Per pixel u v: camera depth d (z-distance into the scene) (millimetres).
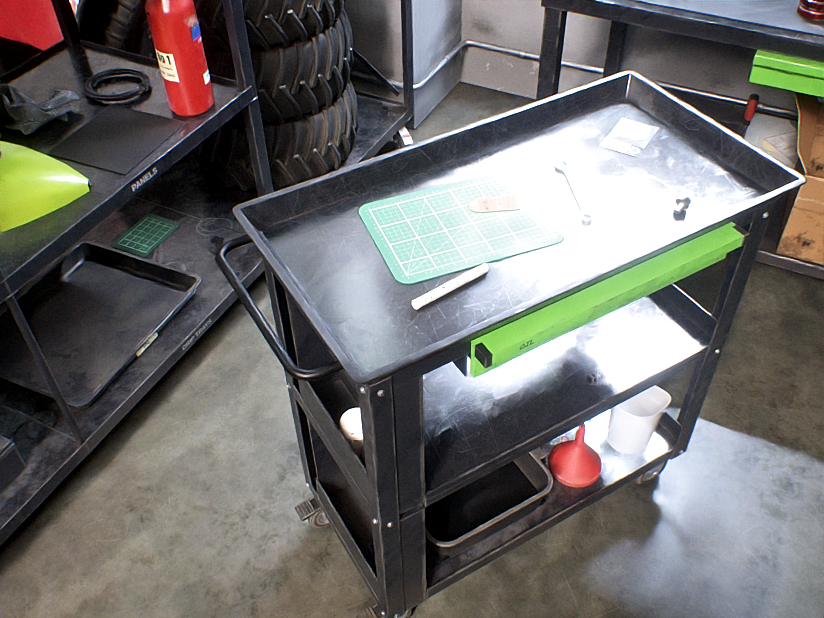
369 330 1219
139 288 2358
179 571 1894
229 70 2376
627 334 1720
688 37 2908
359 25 3014
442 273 1303
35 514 2008
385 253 1340
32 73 2201
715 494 2017
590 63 3145
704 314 1700
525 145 1561
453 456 1508
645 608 1813
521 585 1856
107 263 2438
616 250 1339
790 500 2002
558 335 1320
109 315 2281
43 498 1888
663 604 1819
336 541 1943
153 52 3133
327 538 1949
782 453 2100
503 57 3304
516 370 1654
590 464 1857
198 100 2003
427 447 1523
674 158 1522
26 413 2042
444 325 1224
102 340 2213
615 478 1879
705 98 3021
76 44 2316
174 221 2576
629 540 1932
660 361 1665
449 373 1651
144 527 1978
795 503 1995
